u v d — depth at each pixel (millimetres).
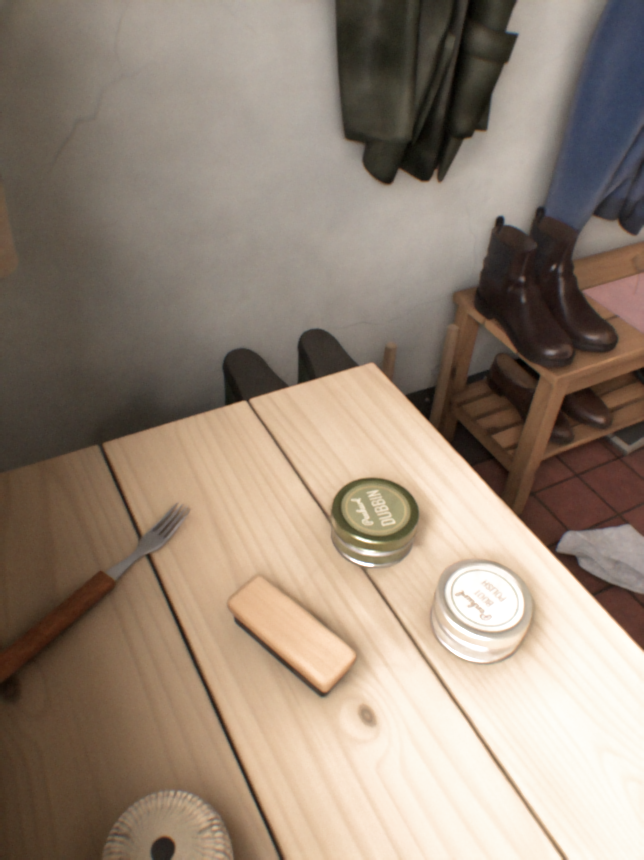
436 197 1477
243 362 1332
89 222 1160
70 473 708
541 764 518
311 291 1476
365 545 618
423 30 1129
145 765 505
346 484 662
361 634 590
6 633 576
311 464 731
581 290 1713
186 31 1048
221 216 1268
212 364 1470
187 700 542
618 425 1784
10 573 619
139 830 409
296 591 618
